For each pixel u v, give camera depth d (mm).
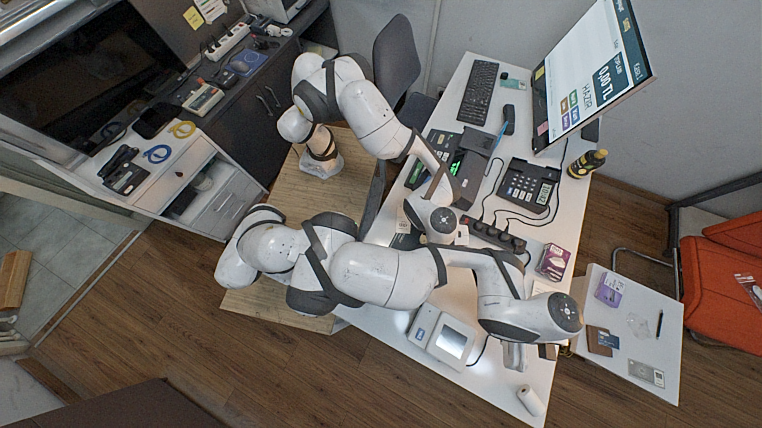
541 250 886
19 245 1671
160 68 1093
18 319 1486
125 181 989
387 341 775
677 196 1648
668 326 1045
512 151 1057
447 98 1183
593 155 899
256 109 1396
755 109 1099
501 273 495
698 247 1144
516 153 1053
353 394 1323
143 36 999
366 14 1550
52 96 850
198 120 1169
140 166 1069
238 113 1301
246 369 1373
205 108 1166
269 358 1393
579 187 985
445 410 1292
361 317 804
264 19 1409
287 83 1529
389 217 942
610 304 1061
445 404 1302
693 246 1152
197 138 1159
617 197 1772
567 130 887
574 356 1383
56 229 1715
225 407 1306
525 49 1313
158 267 1603
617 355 1005
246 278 640
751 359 1368
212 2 1280
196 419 1173
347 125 2058
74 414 920
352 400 1313
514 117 1082
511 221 931
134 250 1650
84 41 865
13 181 1094
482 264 513
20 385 1240
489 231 851
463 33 1386
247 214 674
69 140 930
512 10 1195
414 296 409
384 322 797
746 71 1012
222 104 1208
